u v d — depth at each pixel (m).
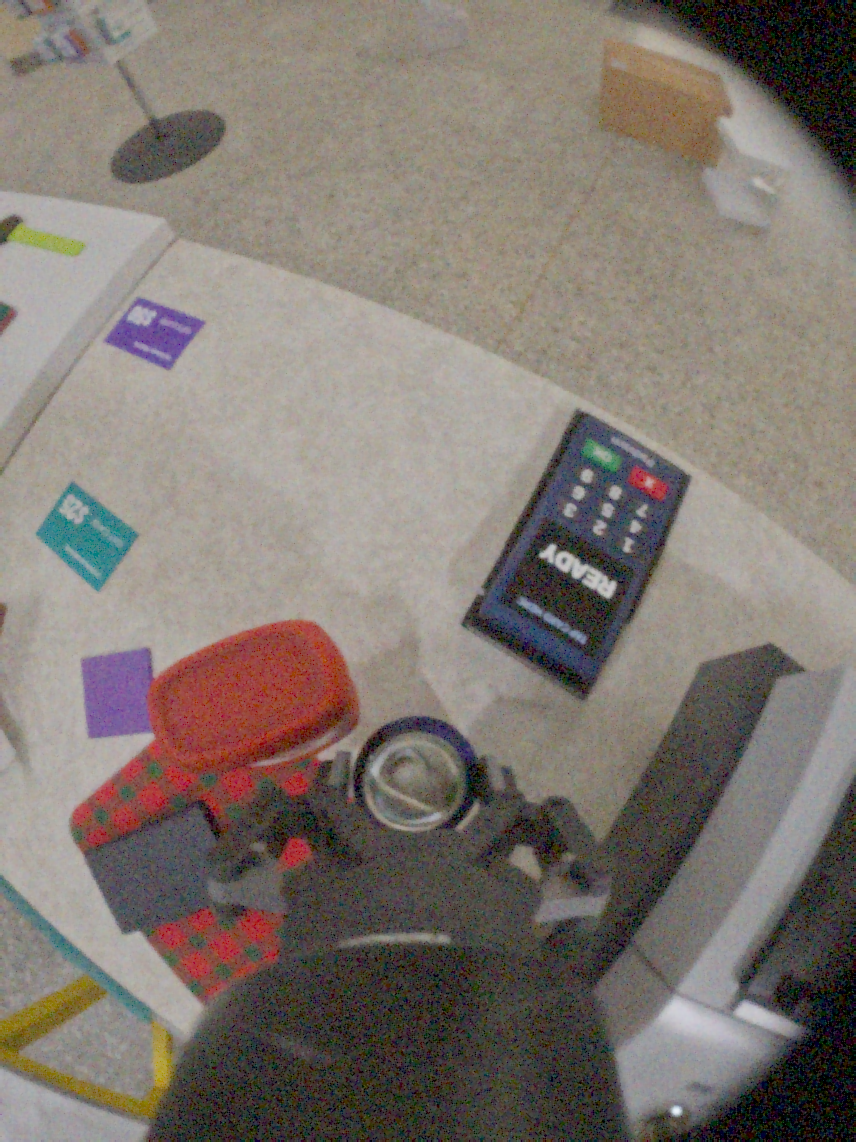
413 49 1.771
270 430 0.447
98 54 1.288
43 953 1.323
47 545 0.470
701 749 0.266
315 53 1.878
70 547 0.464
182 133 1.843
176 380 0.477
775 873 0.162
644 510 0.339
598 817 0.338
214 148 1.811
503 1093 0.062
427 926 0.120
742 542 0.349
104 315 0.506
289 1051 0.077
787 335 1.211
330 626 0.406
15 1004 1.304
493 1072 0.066
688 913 0.194
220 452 0.452
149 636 0.433
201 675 0.243
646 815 0.288
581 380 1.332
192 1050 0.092
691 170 1.383
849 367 1.140
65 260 0.509
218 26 2.131
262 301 0.476
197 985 0.366
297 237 1.613
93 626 0.446
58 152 2.067
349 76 1.785
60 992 0.746
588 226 1.418
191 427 0.463
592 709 0.355
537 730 0.361
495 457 0.404
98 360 0.503
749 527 0.349
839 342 1.159
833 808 0.160
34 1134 0.455
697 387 1.256
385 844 0.184
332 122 1.723
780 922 0.152
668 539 0.364
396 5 1.905
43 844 0.418
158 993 0.373
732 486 1.190
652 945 0.204
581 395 1.325
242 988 0.103
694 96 1.122
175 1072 0.090
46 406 0.506
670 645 0.350
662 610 0.356
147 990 0.375
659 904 0.225
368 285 1.519
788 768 0.184
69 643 0.448
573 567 0.336
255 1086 0.071
